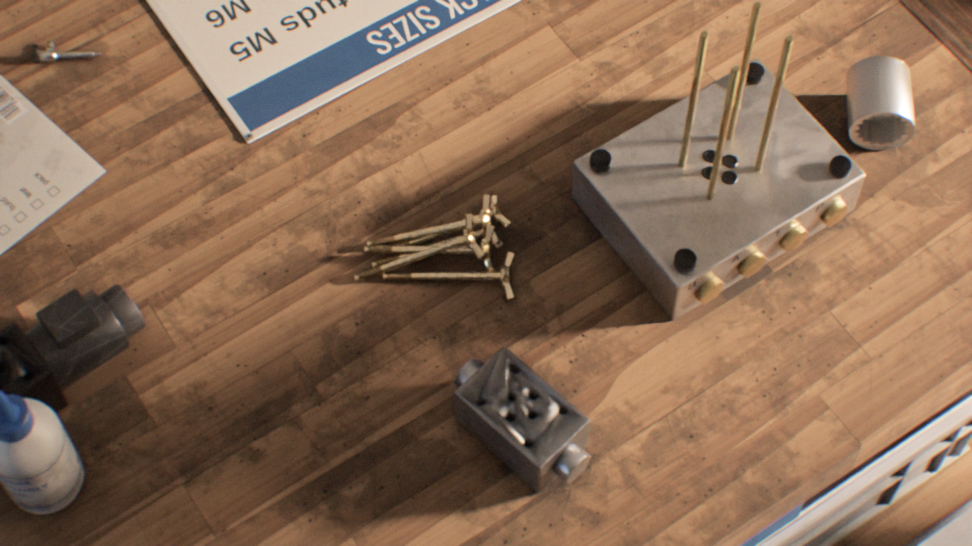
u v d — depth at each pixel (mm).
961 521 1940
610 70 1204
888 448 1745
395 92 1193
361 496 1031
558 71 1204
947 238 1131
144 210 1140
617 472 1041
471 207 1142
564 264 1119
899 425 1072
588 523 1023
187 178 1154
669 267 1066
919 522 1707
